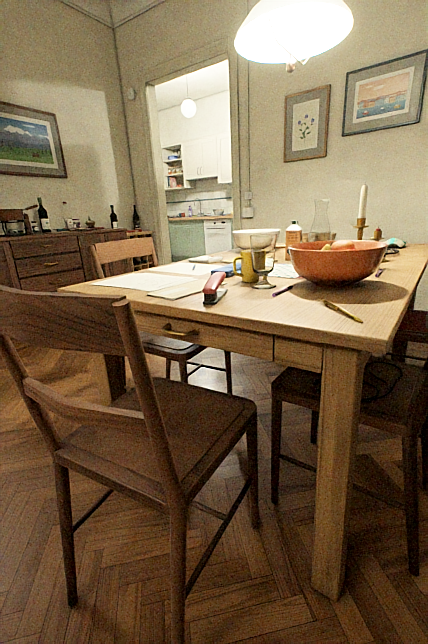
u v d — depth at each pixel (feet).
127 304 1.395
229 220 19.053
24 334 1.711
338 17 3.725
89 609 2.836
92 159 11.256
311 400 3.013
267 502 3.729
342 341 1.927
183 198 22.759
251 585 2.935
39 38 9.479
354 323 2.055
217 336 2.690
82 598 2.918
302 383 3.273
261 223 10.216
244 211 10.244
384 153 7.919
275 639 2.577
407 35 7.134
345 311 2.202
